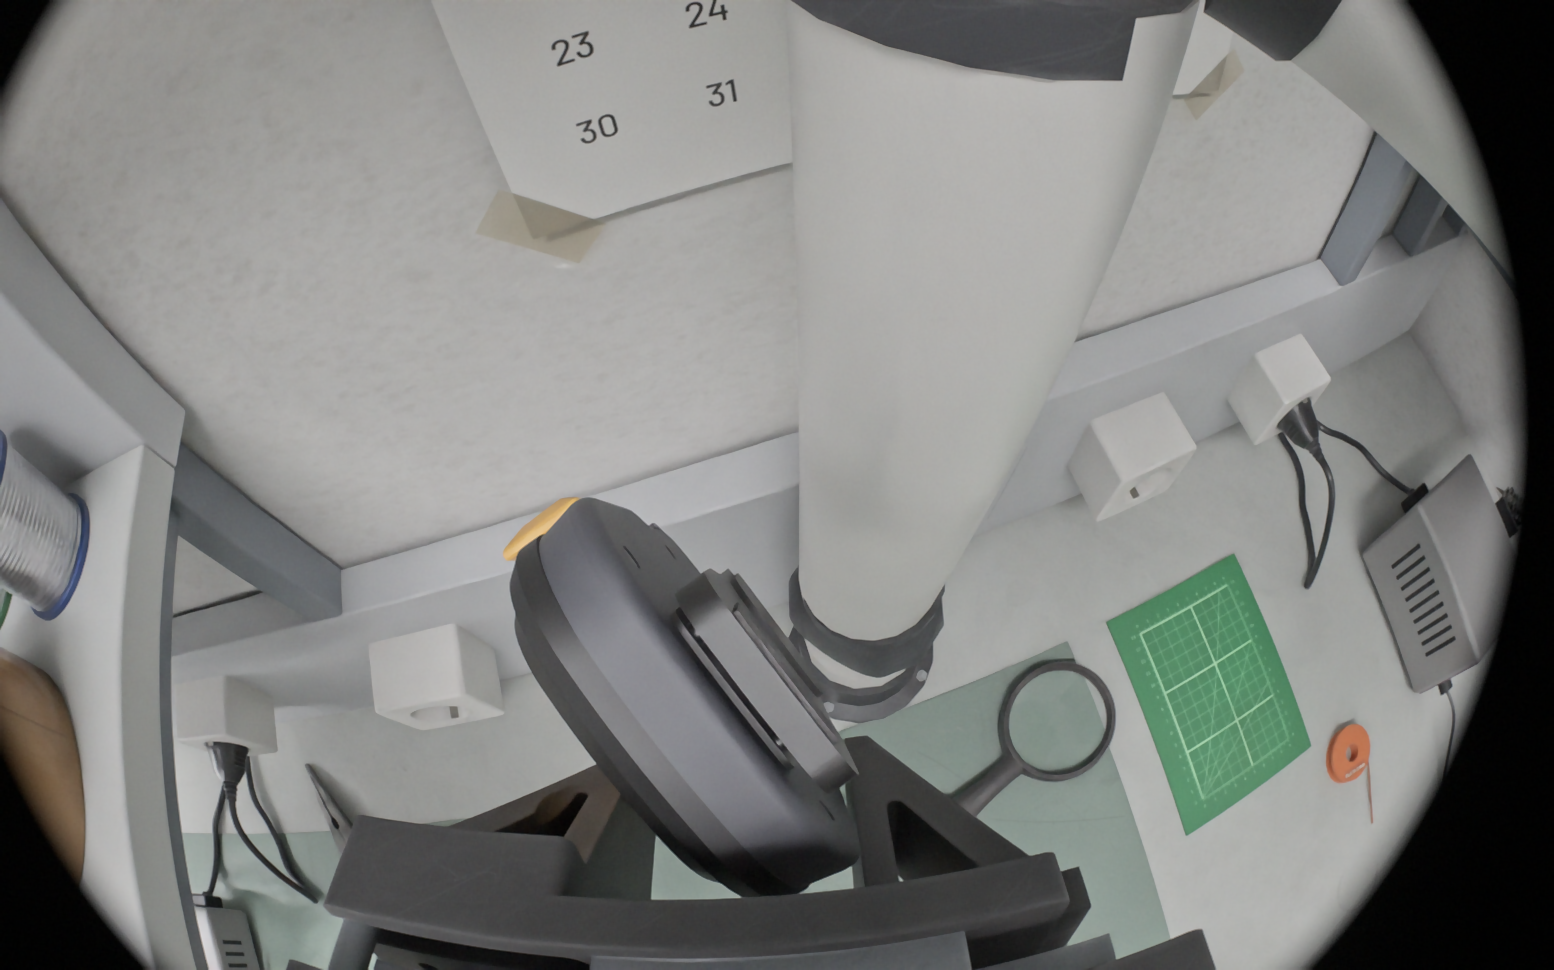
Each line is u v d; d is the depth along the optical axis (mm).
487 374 290
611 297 276
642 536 120
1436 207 330
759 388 350
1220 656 421
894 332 134
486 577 361
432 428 307
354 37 161
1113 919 340
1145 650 438
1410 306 470
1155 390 404
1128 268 349
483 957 67
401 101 183
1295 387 393
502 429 322
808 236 137
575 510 95
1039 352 135
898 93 90
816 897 65
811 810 80
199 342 223
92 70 124
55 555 168
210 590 363
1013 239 105
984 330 125
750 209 259
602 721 81
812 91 106
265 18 143
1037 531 505
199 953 141
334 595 355
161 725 189
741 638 74
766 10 188
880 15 80
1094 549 489
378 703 373
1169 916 330
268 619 361
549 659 84
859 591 267
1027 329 126
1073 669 433
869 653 349
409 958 68
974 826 94
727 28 190
